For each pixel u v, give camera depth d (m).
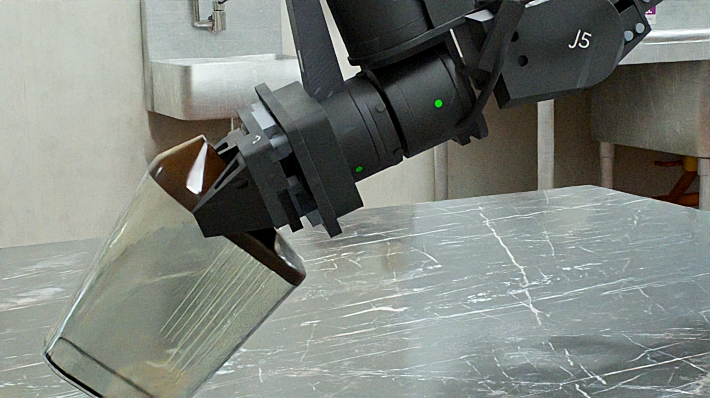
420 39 0.653
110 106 3.097
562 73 0.668
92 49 3.056
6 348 1.076
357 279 1.303
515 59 0.658
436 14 0.655
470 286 1.258
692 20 3.831
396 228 1.582
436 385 0.943
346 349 1.046
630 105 3.412
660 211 1.651
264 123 0.649
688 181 3.536
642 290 1.222
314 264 1.382
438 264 1.365
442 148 3.417
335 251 1.449
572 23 0.665
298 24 0.653
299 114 0.645
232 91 2.862
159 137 3.166
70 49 3.032
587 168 3.780
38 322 1.162
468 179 3.597
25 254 1.480
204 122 3.213
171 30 3.081
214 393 0.938
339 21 0.663
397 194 3.499
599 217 1.620
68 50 3.030
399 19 0.649
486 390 0.928
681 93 3.207
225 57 3.144
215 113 2.851
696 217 1.601
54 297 1.259
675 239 1.465
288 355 1.033
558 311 1.151
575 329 1.088
